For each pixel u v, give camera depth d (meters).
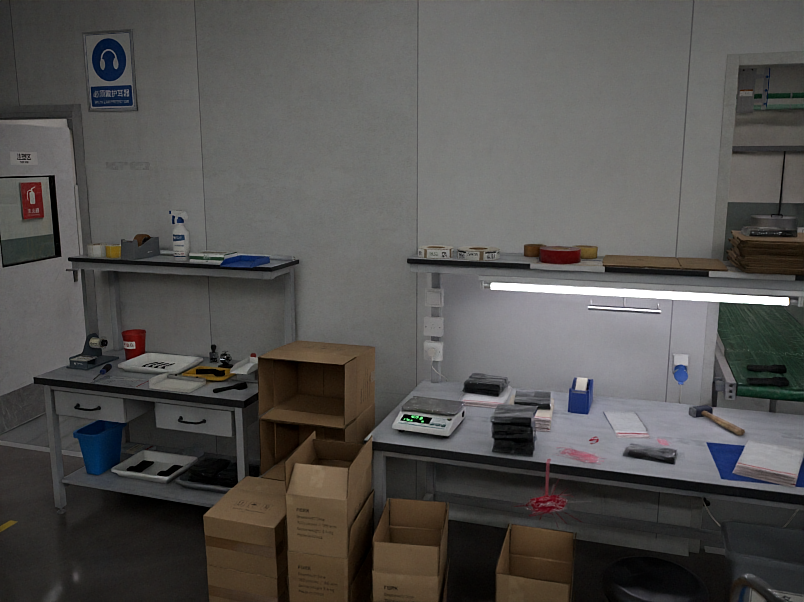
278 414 3.155
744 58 2.976
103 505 3.865
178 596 3.054
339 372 3.383
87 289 4.226
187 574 3.217
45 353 5.242
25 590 3.097
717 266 2.839
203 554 3.381
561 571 2.519
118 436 3.890
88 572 3.233
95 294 4.216
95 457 3.759
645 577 2.348
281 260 3.671
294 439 3.457
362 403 3.189
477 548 3.434
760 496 2.377
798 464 2.495
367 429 3.272
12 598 3.040
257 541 2.789
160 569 3.257
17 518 3.724
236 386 3.405
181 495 3.568
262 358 3.115
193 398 3.341
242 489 3.034
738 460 2.542
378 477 2.840
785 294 2.713
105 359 3.895
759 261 2.702
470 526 3.641
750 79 5.536
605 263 2.922
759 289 2.738
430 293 3.402
